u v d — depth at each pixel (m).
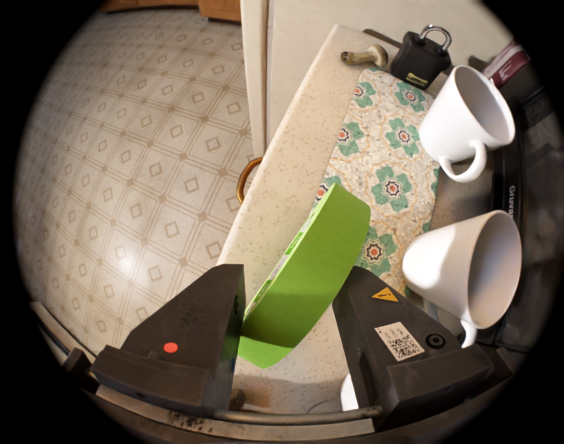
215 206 1.145
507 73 0.177
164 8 1.439
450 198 0.254
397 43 0.323
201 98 1.258
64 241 1.014
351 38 0.294
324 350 0.211
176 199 1.135
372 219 0.237
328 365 0.207
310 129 0.255
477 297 0.173
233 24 1.413
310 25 0.356
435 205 0.250
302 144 0.250
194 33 1.375
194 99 1.254
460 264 0.137
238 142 1.219
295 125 0.254
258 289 0.219
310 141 0.252
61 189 1.072
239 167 1.192
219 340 0.071
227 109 1.254
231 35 1.384
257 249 0.226
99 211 1.079
